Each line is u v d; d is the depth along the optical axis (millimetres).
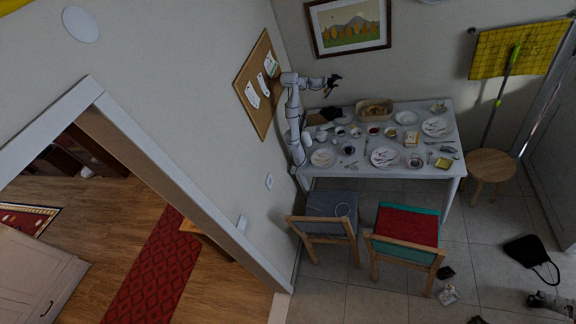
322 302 2103
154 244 2989
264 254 1754
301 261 2367
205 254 2710
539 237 1952
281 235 2025
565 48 1644
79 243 3371
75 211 3825
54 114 653
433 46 1832
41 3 641
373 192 2595
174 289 2554
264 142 1762
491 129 2241
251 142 1598
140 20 894
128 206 3549
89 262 3112
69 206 3948
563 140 1811
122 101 833
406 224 1820
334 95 2351
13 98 592
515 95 1964
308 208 2144
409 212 1867
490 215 2147
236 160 1443
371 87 2200
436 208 2312
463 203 2271
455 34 1741
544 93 1889
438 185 2443
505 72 1777
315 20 1876
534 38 1583
